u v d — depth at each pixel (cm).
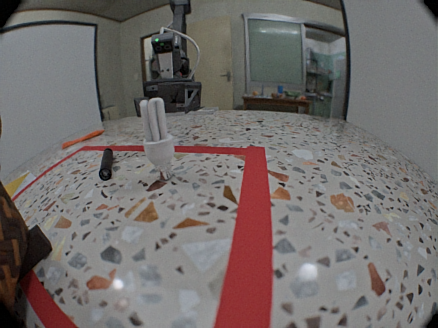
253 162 27.7
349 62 55.3
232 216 16.7
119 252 11.8
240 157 29.8
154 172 25.7
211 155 31.0
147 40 286.9
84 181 23.2
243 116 66.5
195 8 173.3
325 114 390.2
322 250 11.5
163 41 22.5
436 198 10.3
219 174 24.6
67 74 57.2
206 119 62.9
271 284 9.6
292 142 36.7
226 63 198.5
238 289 9.5
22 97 29.0
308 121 60.0
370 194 17.1
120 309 6.9
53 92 50.9
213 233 14.7
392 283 5.5
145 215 16.7
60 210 15.5
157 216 16.7
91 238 12.6
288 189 20.4
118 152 35.4
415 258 5.7
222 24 169.8
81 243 11.6
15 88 21.7
